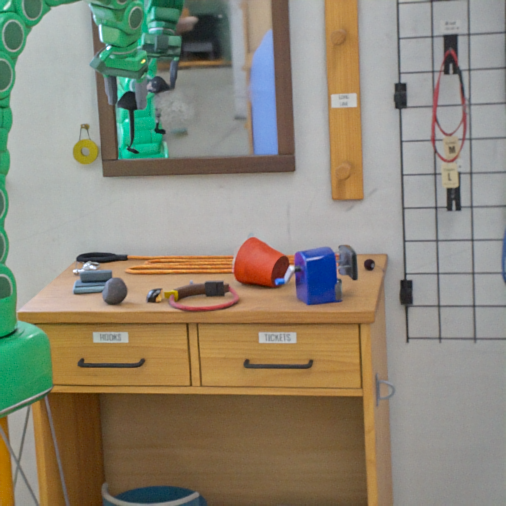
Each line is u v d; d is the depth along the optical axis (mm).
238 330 2857
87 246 3404
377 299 2863
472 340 3238
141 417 3444
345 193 3217
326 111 3207
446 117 3149
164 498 3340
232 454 3409
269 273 2960
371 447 2842
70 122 3351
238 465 3411
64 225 3407
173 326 2888
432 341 3259
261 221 3293
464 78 3124
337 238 3260
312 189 3250
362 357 2809
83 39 3303
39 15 2708
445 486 3322
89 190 3374
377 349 2972
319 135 3222
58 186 3390
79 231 3401
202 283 2955
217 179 3297
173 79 3260
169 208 3338
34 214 3419
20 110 3373
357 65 3153
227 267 3178
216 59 3228
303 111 3219
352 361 2816
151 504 3105
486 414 3265
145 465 3467
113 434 3470
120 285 2928
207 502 3449
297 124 3228
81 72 3320
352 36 3142
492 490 3298
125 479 3487
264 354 2855
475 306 3168
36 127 3373
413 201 3204
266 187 3274
